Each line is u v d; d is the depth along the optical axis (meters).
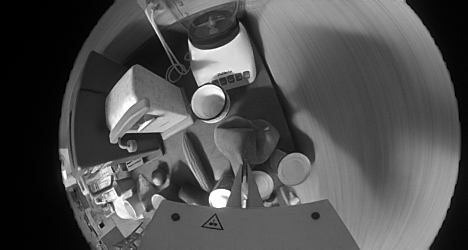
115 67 0.124
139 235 0.775
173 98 0.245
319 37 0.121
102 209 0.191
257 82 0.349
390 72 0.056
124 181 0.267
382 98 0.079
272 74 0.370
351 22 0.063
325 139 0.224
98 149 0.088
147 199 0.284
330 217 0.068
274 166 0.288
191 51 0.205
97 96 0.082
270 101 0.356
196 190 0.313
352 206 0.174
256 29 0.306
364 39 0.064
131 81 0.108
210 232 0.057
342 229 0.057
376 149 0.106
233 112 0.349
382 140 0.094
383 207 0.095
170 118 0.252
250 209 0.078
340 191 0.213
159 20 0.165
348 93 0.127
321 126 0.223
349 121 0.144
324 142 0.231
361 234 0.141
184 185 0.305
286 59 0.242
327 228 0.060
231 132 0.209
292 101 0.313
